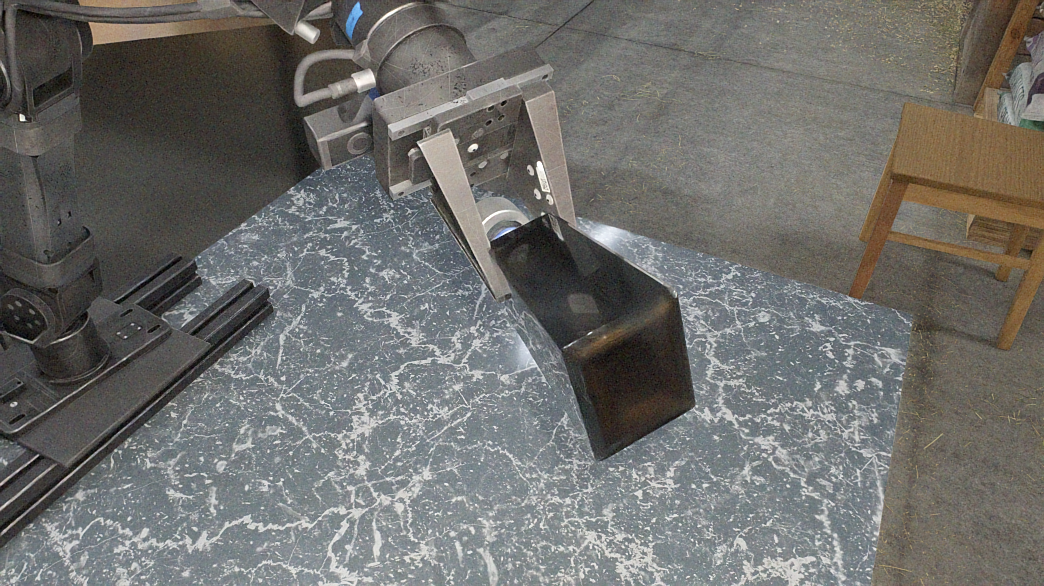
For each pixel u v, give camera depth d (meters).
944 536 1.622
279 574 0.685
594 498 0.754
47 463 0.723
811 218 2.539
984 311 2.192
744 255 2.373
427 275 1.018
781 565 0.702
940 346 2.075
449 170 0.400
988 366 2.020
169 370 0.811
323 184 1.185
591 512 0.741
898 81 3.389
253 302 0.912
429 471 0.774
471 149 0.431
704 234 2.455
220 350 0.885
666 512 0.743
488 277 0.423
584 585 0.683
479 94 0.403
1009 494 1.708
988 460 1.780
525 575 0.689
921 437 1.829
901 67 3.507
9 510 0.692
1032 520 1.657
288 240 1.071
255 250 1.052
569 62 3.470
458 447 0.799
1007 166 1.912
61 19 0.559
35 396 0.766
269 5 0.440
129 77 1.526
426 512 0.738
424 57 0.422
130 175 1.646
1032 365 2.026
